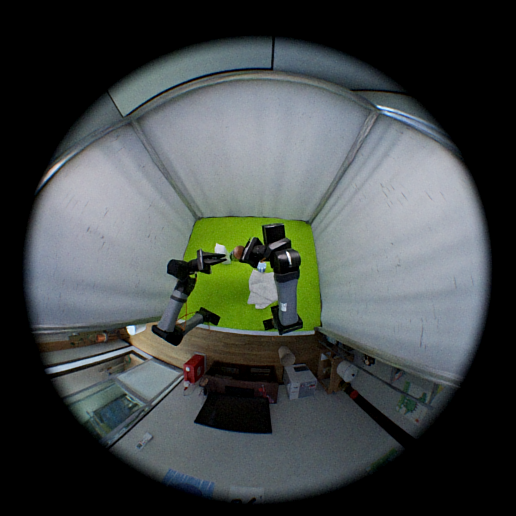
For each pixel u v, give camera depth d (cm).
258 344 140.4
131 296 37.6
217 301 73.9
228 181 60.5
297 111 19.6
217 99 14.7
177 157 38.5
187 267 36.5
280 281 23.8
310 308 72.2
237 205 82.6
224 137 32.6
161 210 53.3
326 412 54.5
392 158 13.2
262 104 18.3
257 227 92.7
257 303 71.5
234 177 57.2
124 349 102.4
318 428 38.2
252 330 68.2
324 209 70.3
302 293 75.6
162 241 59.5
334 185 51.4
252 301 72.2
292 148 37.8
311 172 49.2
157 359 122.2
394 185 17.3
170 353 129.1
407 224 16.5
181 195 64.8
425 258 11.8
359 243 40.8
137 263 41.9
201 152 39.1
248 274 79.9
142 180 32.7
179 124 21.3
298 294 75.4
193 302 73.3
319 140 30.0
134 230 37.0
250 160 46.5
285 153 41.2
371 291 32.7
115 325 24.5
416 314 13.1
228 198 76.0
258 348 138.5
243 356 134.5
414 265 15.6
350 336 40.1
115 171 16.9
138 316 40.7
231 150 40.0
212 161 45.9
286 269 23.2
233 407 61.3
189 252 85.7
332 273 63.8
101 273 21.7
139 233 40.4
